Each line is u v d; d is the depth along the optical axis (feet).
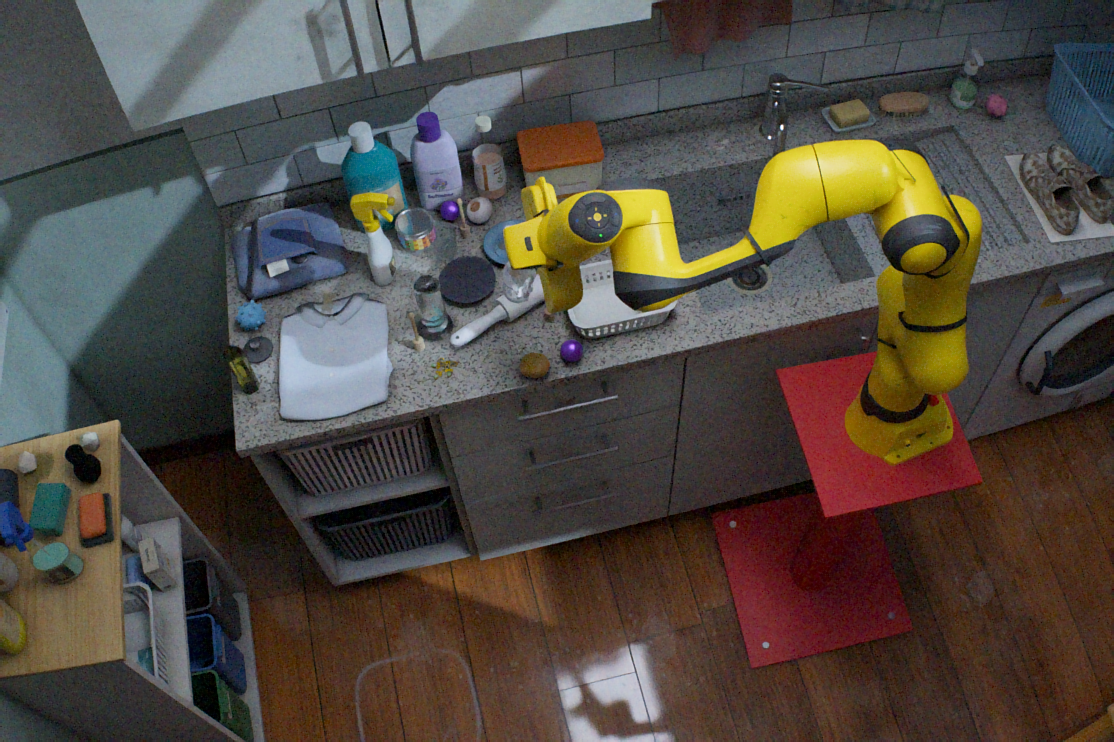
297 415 6.027
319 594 8.546
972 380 7.666
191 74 4.824
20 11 5.181
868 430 5.991
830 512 5.894
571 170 6.657
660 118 7.113
